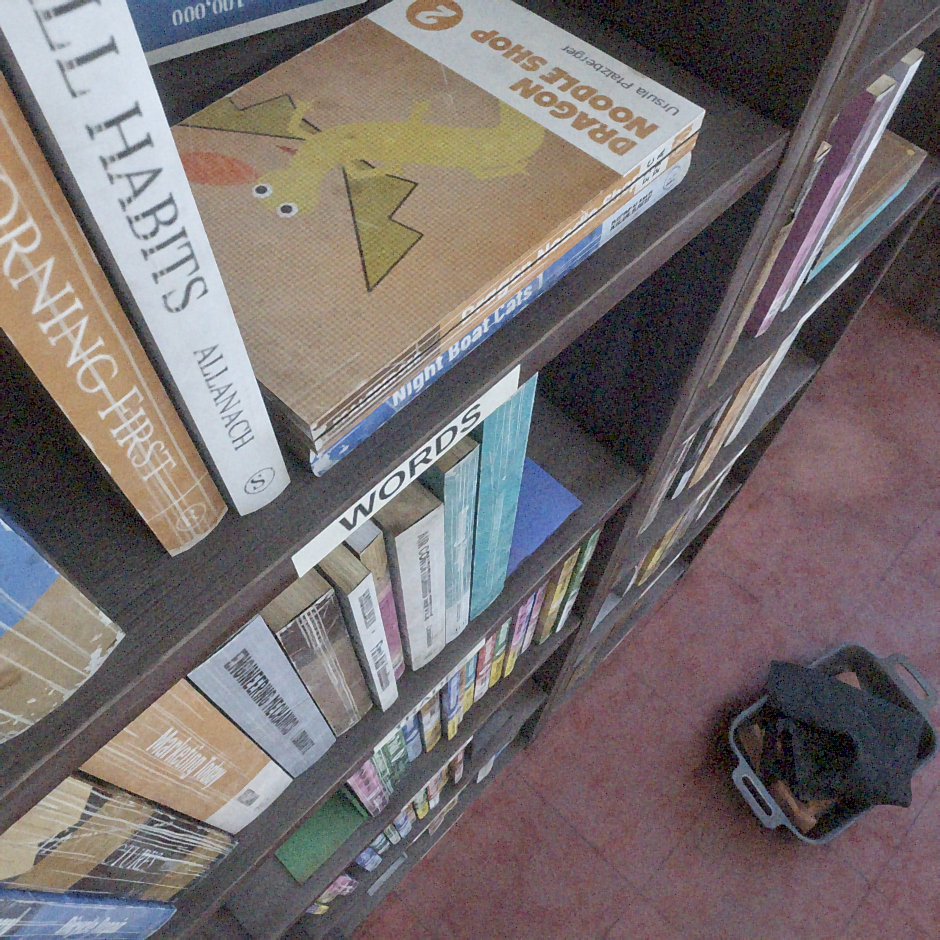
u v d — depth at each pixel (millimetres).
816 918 1414
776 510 1805
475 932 1393
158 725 295
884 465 1868
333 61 299
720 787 1519
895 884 1443
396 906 1410
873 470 1861
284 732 412
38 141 135
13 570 173
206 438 205
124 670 222
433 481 349
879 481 1847
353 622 366
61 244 143
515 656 806
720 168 325
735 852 1465
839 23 296
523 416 356
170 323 169
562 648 992
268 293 245
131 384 179
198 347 179
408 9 316
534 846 1463
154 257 154
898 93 498
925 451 1890
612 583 860
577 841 1468
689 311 454
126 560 238
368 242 256
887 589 1720
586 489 593
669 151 290
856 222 662
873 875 1450
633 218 308
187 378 185
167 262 157
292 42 358
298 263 251
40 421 260
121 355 171
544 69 300
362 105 287
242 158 273
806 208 551
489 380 272
